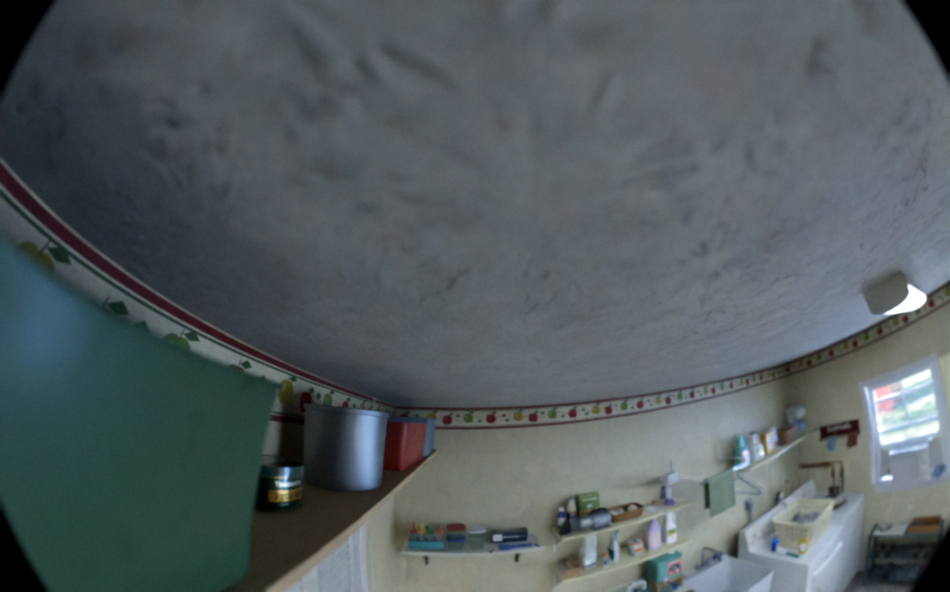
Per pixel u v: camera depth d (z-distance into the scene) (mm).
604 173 136
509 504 1496
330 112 99
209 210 137
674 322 368
